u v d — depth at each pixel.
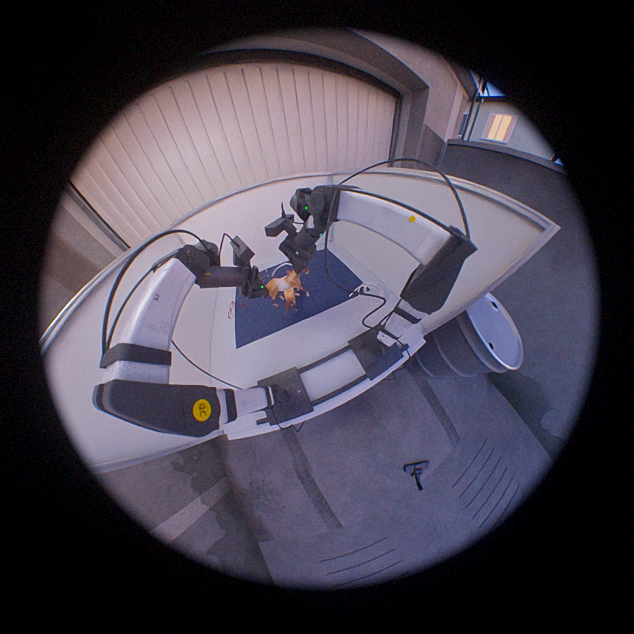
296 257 0.308
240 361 0.487
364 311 0.592
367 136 0.398
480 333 0.309
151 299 0.069
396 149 0.475
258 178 0.484
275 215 0.674
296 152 0.429
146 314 0.061
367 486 0.409
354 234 0.729
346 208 0.154
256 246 0.789
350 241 0.811
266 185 0.494
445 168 0.445
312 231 0.249
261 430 0.320
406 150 0.426
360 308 0.604
